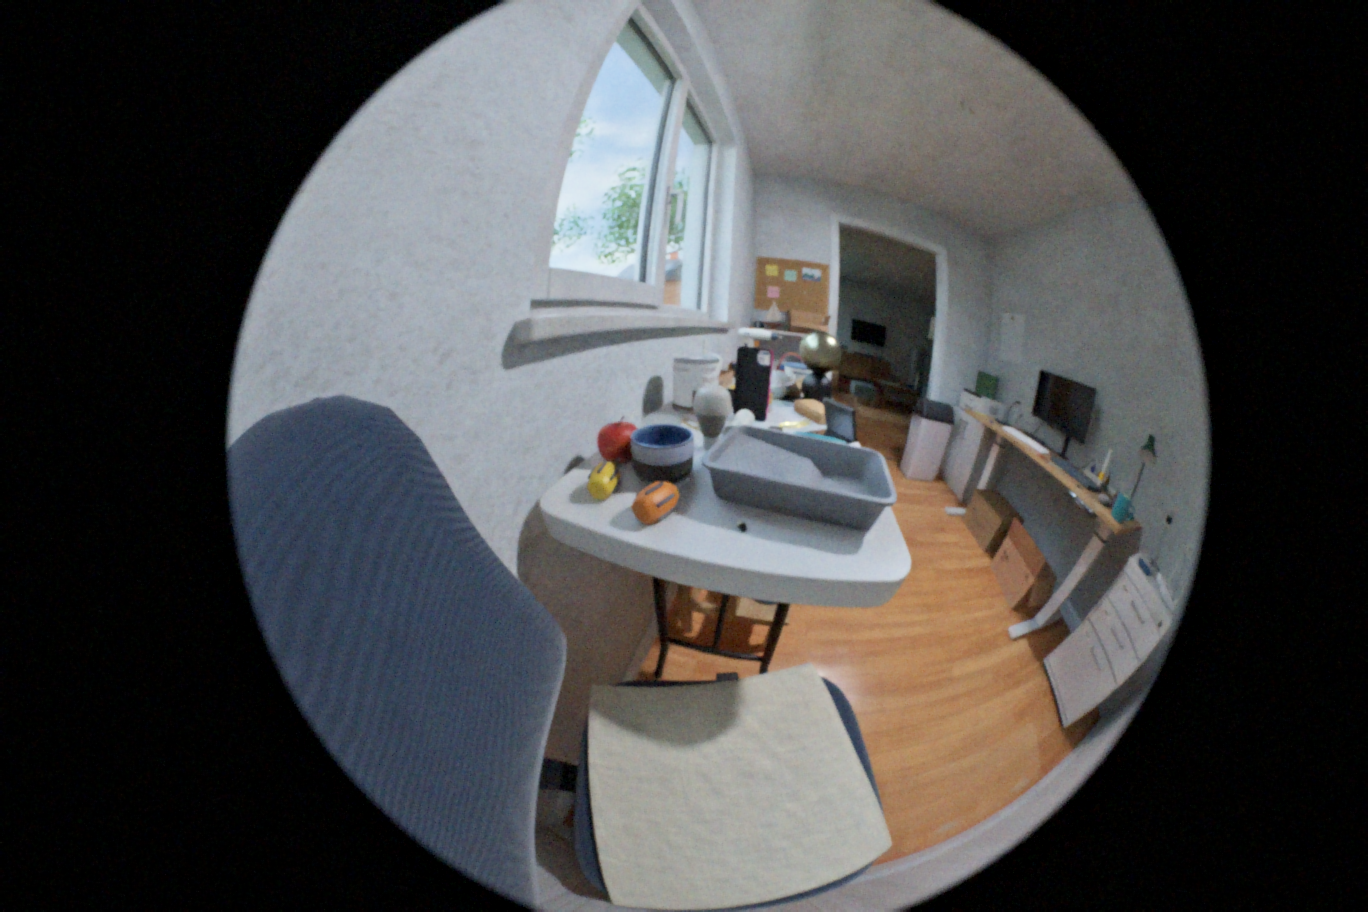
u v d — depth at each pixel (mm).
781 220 1687
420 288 101
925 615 813
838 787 128
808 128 769
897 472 2067
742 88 481
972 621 686
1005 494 1316
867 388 3948
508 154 101
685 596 764
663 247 678
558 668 201
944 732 298
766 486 303
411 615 65
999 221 740
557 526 288
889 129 523
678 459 343
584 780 130
